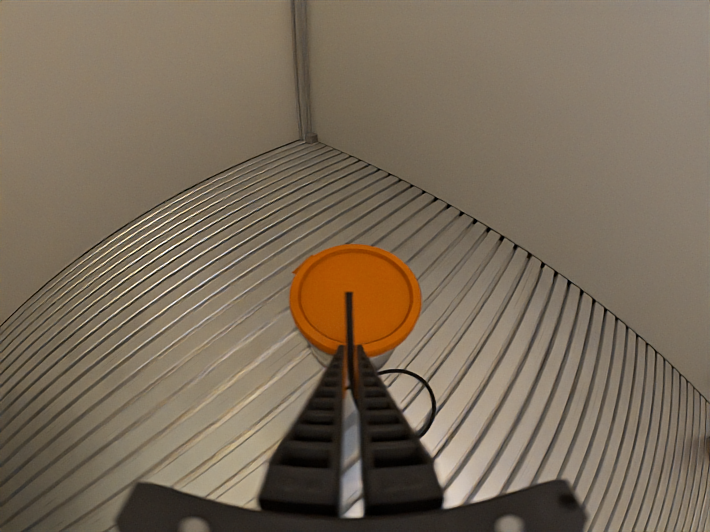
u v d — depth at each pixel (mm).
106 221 436
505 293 388
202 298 365
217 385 280
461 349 325
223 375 290
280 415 264
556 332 339
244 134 610
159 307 347
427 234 475
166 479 189
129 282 374
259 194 549
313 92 632
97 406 232
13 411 156
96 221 414
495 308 369
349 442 248
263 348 320
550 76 259
